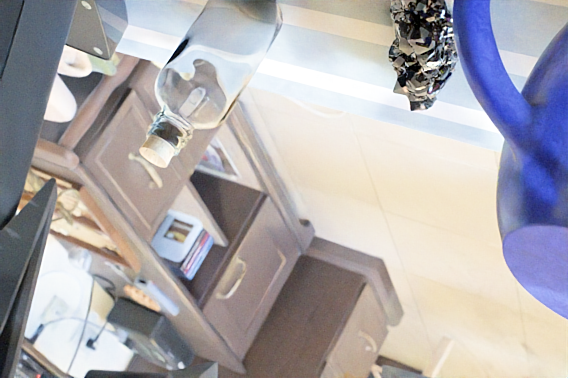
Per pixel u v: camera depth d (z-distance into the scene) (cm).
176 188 246.0
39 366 247.2
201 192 296.4
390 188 269.5
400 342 381.3
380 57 47.7
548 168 28.3
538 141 28.9
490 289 294.8
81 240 254.3
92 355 305.9
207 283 277.7
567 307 31.3
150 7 54.8
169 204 245.1
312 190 297.0
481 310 312.6
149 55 60.1
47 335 283.7
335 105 54.0
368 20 45.5
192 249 273.6
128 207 230.4
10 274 25.2
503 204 30.2
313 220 317.3
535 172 28.7
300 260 326.1
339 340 306.5
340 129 254.4
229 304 288.5
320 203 302.6
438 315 335.4
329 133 259.3
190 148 246.4
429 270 305.5
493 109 29.0
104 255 250.3
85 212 230.2
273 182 288.3
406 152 247.4
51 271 277.3
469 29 29.0
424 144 239.5
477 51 28.9
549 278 30.4
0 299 24.6
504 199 30.2
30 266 27.2
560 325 292.3
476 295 304.1
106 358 313.1
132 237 232.5
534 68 31.8
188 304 263.0
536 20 39.7
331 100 53.7
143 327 282.3
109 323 288.4
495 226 258.1
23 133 26.9
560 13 38.6
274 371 306.4
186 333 292.6
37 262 27.4
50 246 273.9
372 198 280.8
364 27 46.1
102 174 218.4
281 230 303.5
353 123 248.1
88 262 264.3
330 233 319.7
